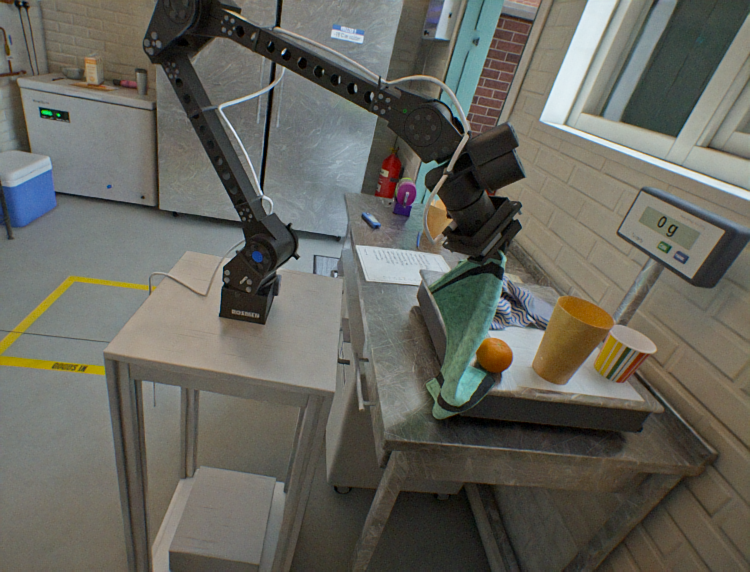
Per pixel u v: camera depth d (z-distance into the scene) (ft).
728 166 2.874
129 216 10.001
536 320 2.866
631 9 4.054
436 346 2.845
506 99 5.578
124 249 8.653
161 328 2.293
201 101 2.138
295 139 9.095
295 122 8.917
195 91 2.121
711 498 2.388
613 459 2.350
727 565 2.261
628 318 2.794
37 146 9.620
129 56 10.620
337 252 10.353
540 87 4.811
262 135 9.024
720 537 2.314
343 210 9.972
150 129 9.539
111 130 9.511
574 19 4.351
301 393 2.146
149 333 2.241
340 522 4.549
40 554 3.800
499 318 2.852
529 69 5.118
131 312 6.958
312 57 1.784
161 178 9.405
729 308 2.440
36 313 6.522
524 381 2.334
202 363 2.120
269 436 5.340
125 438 2.417
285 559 2.932
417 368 2.721
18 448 4.614
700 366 2.557
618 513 2.819
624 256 3.257
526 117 5.023
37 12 9.964
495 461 2.526
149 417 5.262
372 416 2.888
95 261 8.076
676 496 2.587
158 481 4.577
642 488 2.671
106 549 3.929
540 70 4.864
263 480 3.987
